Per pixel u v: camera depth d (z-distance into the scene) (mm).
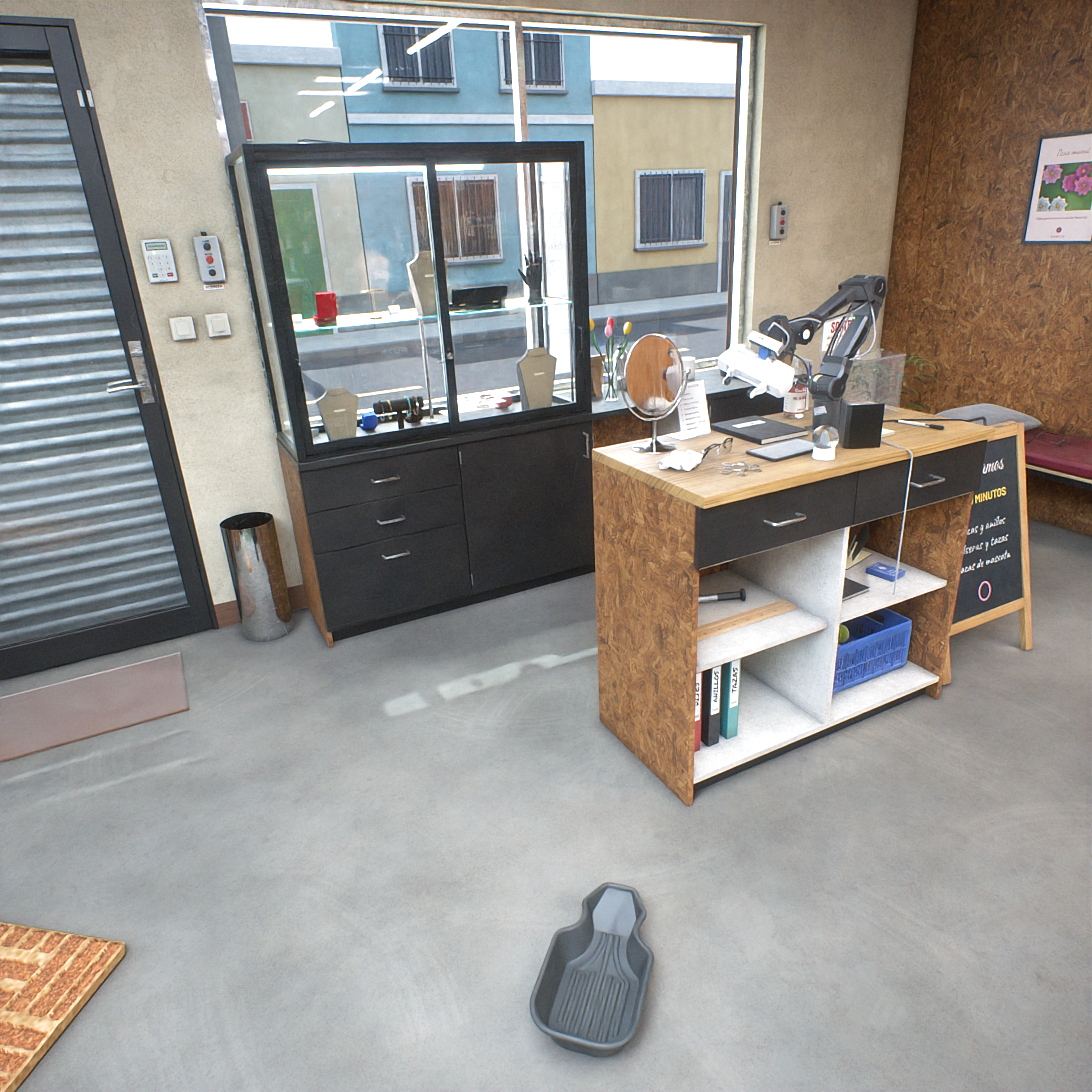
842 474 1939
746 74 3622
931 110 3894
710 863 1943
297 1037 1577
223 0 2631
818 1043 1512
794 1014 1569
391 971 1706
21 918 1893
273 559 3043
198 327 2853
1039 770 2195
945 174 3902
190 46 2578
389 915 1845
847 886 1856
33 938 1796
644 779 2244
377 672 2860
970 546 2587
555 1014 1593
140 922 1864
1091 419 3543
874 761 2266
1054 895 1802
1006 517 2651
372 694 2726
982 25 3591
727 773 2226
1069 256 3476
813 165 3860
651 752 2248
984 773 2195
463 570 3191
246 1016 1625
